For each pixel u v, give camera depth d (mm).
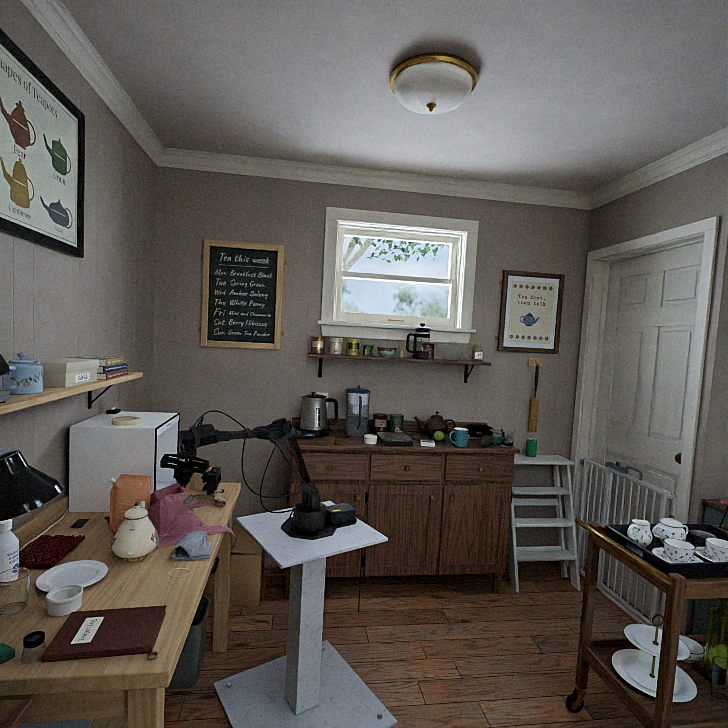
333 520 1765
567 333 3023
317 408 2607
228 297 2689
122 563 1335
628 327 2754
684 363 2339
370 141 2326
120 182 2083
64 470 1681
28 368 1204
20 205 1331
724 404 2083
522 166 2544
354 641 2189
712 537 1727
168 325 2665
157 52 1668
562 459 2955
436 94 1674
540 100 1855
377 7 1383
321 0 1367
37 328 1467
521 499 2938
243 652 2074
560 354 3028
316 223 2739
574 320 3023
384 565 2520
